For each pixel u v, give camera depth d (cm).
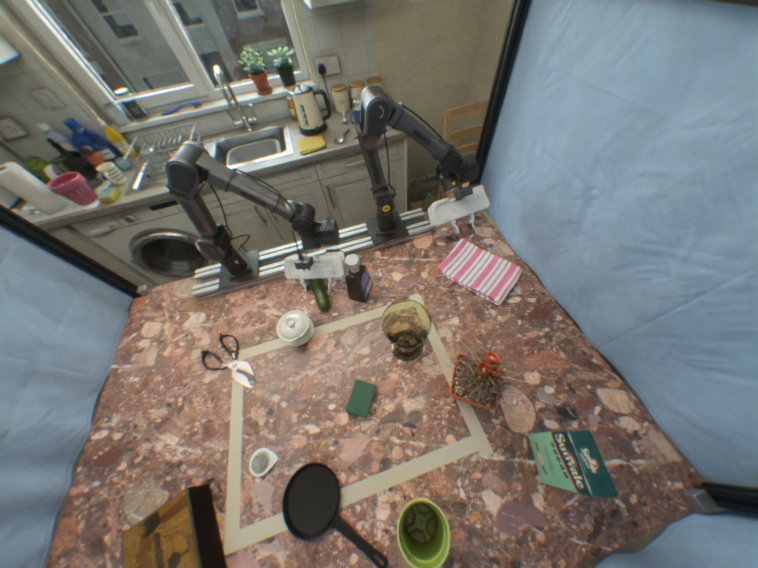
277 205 64.0
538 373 64.5
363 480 55.1
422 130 65.1
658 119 42.0
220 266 89.5
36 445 55.7
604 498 50.1
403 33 158.4
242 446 60.9
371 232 92.6
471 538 48.6
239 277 85.7
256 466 57.5
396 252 92.1
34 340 60.4
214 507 54.6
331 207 176.2
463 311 76.3
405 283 83.9
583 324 68.9
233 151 160.9
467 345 70.3
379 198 77.3
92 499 57.3
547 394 61.6
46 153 150.1
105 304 79.9
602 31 45.9
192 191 57.3
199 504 51.7
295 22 146.3
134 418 66.7
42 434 56.9
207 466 59.1
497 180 87.3
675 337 48.8
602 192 54.3
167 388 70.6
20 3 112.9
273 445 60.5
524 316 73.7
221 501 55.2
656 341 52.3
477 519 50.1
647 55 40.6
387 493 53.6
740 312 39.2
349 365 69.9
